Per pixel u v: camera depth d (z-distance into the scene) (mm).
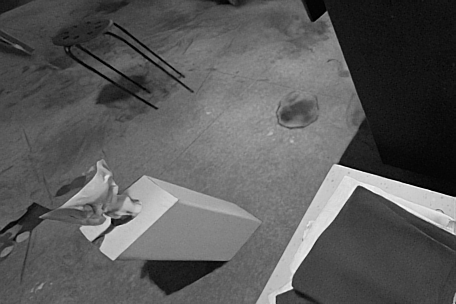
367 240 271
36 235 885
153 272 841
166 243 621
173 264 860
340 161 1145
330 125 1265
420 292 246
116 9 1924
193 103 1320
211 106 1312
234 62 1540
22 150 1101
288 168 1111
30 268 819
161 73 1459
